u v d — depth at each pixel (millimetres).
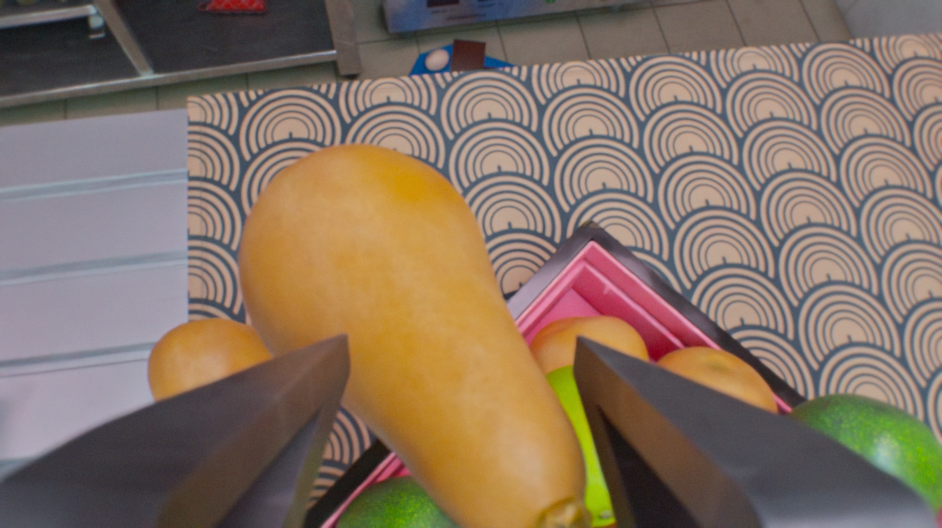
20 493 69
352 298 147
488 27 1618
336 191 157
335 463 390
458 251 156
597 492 271
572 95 492
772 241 460
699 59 512
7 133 453
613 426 124
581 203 461
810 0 1718
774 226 464
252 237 164
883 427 248
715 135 488
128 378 401
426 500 291
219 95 473
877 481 74
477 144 472
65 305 414
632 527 110
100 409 393
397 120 475
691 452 86
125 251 429
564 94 492
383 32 1593
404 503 289
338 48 1413
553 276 363
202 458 79
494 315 146
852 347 436
